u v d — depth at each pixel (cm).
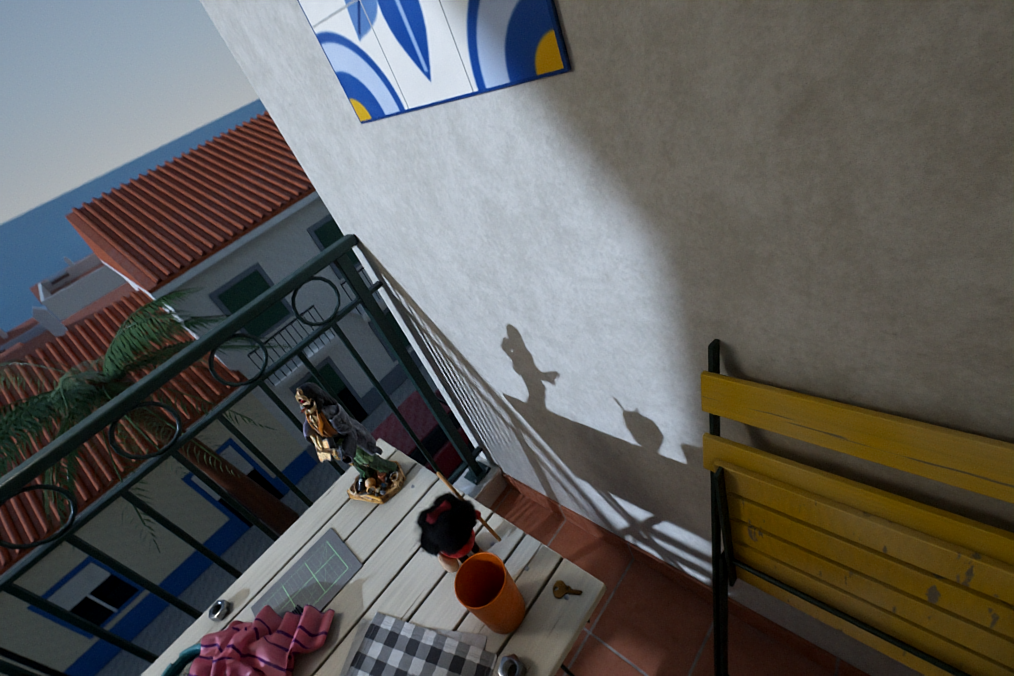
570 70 52.8
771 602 103.1
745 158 46.8
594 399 95.7
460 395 146.2
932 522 52.6
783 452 70.4
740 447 66.4
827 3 35.8
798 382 60.3
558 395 104.6
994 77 32.8
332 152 99.4
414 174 85.3
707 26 41.7
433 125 73.4
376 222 107.2
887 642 68.5
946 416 50.7
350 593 80.2
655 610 126.0
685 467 90.3
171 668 79.2
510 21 52.8
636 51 46.9
